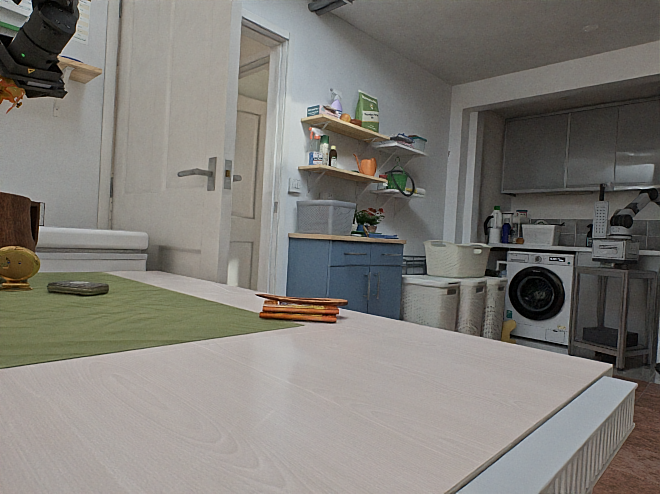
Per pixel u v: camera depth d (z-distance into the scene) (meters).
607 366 0.483
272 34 2.528
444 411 0.325
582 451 0.293
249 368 0.402
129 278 1.064
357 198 3.129
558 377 0.430
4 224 0.834
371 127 3.033
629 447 1.942
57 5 0.684
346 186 3.054
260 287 2.707
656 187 3.752
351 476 0.228
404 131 3.529
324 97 2.853
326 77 2.857
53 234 1.183
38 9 0.647
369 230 3.044
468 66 3.587
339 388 0.362
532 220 4.800
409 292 3.124
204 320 0.606
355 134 2.965
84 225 1.856
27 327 0.507
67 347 0.434
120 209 1.850
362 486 0.219
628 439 2.026
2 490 0.199
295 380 0.376
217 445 0.253
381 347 0.511
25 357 0.395
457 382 0.396
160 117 1.582
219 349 0.462
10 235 0.840
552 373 0.443
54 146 1.761
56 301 0.688
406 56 3.463
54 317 0.570
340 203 2.513
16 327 0.504
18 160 1.677
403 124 3.514
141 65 1.739
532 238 4.264
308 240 2.567
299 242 2.621
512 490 0.229
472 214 4.052
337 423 0.293
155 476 0.218
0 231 0.828
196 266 1.367
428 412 0.321
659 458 1.852
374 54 3.203
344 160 3.025
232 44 1.257
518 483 0.236
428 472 0.237
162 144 1.562
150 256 1.608
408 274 3.564
